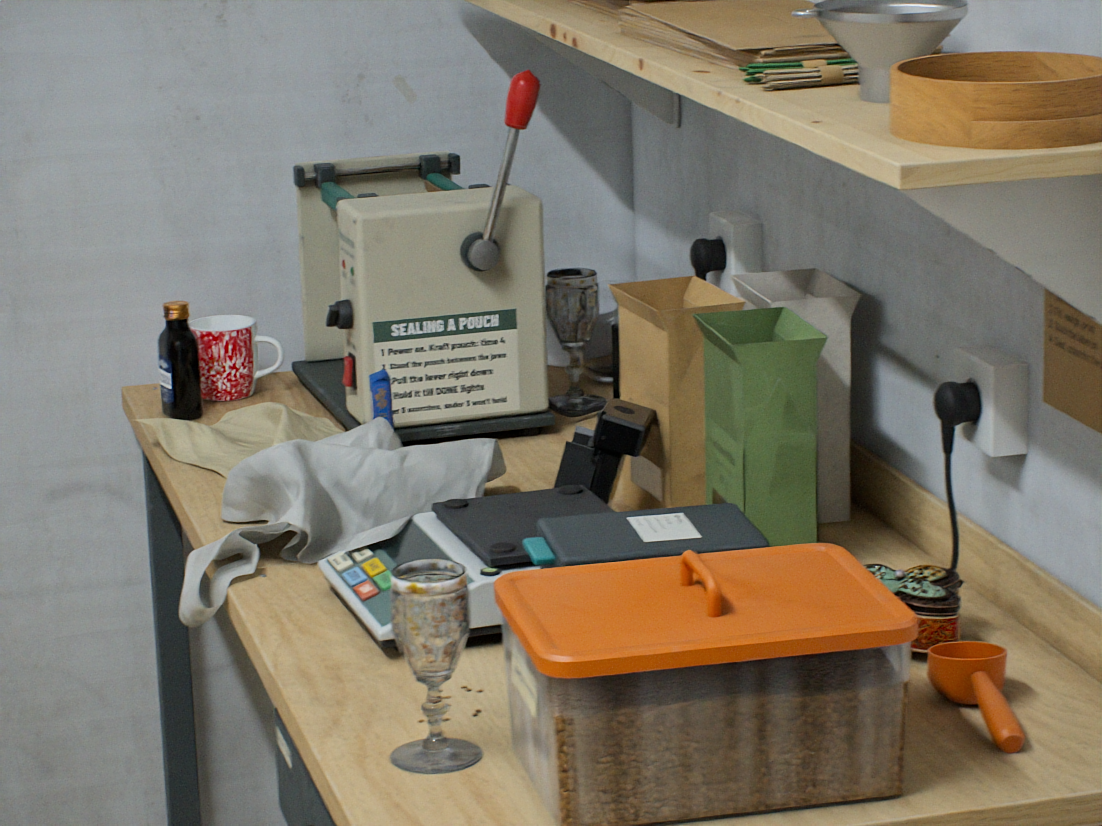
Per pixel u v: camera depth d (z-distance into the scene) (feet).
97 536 11.895
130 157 11.544
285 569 9.215
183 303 11.038
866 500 9.673
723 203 10.971
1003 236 7.378
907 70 7.396
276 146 11.695
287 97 11.657
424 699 8.015
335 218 11.485
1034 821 7.199
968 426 8.522
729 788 7.101
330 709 7.960
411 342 10.466
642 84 11.351
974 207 7.336
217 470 10.339
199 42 11.505
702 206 11.230
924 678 8.062
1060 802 7.206
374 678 8.194
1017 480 8.507
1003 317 8.492
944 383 8.440
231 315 11.517
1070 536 8.180
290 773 8.369
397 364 10.470
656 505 9.531
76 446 11.777
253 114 11.637
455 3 11.750
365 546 8.902
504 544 8.484
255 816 12.395
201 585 12.070
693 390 9.326
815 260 10.030
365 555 8.832
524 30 11.166
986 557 8.710
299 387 11.556
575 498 8.976
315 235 11.477
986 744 7.562
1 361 11.606
